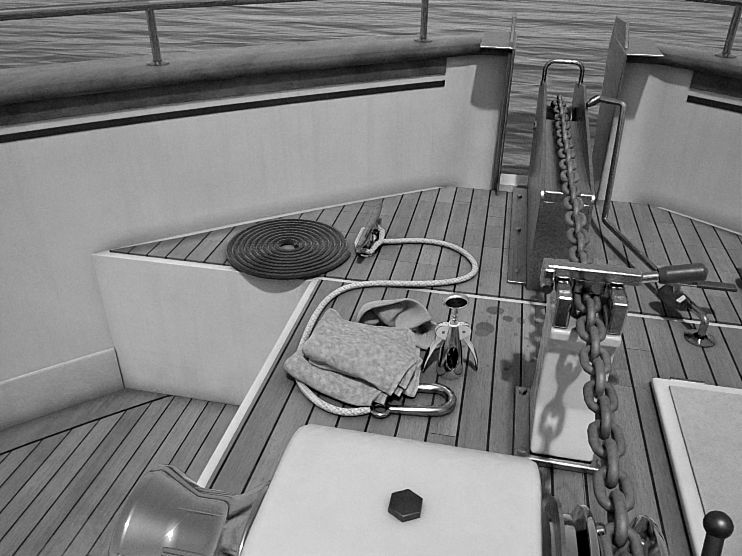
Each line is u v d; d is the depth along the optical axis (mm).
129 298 1697
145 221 1681
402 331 1263
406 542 560
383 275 1558
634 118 1878
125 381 1861
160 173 1643
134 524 636
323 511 587
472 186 2085
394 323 1332
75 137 1504
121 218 1646
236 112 1662
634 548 593
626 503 635
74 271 1646
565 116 1701
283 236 1700
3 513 1495
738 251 1681
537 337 1347
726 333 1365
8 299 1589
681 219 1844
